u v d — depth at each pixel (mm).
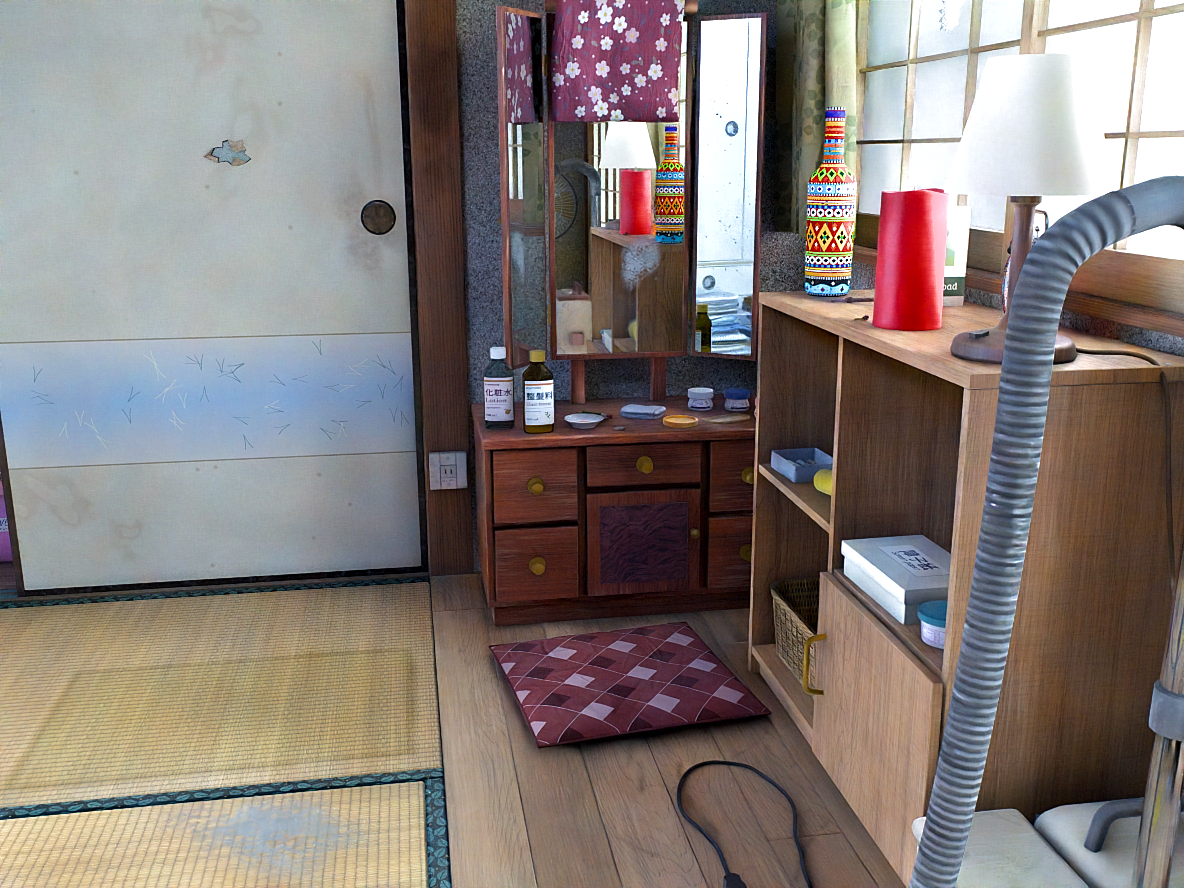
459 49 2360
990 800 1379
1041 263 875
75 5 2231
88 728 1929
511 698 2028
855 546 1630
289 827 1642
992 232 1883
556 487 2256
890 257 1525
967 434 1255
